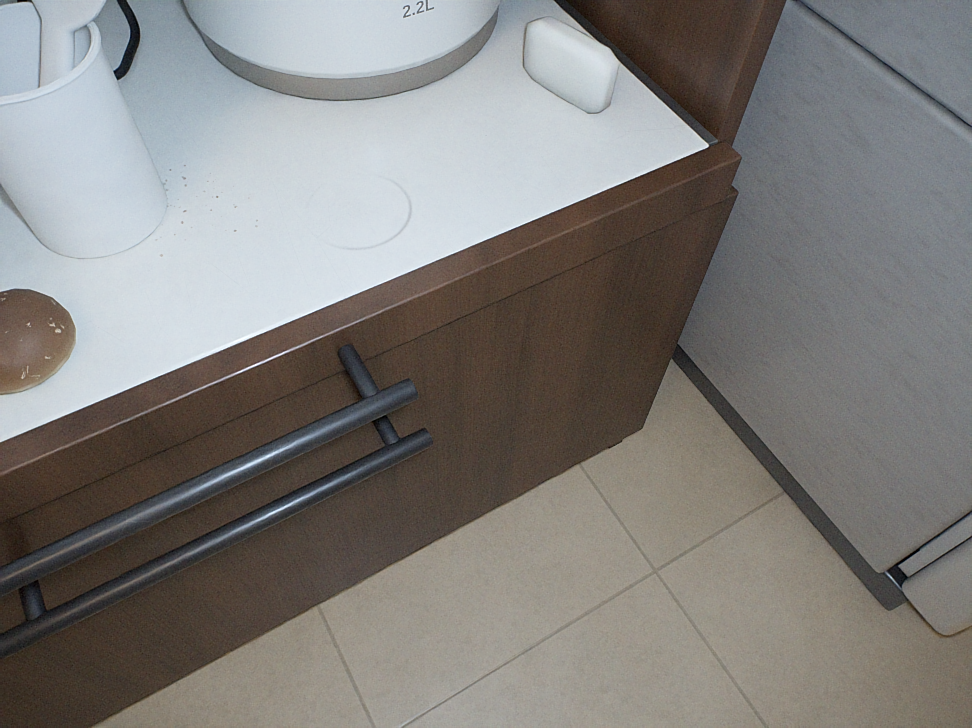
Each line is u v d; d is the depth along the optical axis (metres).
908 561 0.669
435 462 0.572
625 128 0.469
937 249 0.505
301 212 0.423
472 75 0.493
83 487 0.378
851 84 0.510
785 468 0.775
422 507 0.625
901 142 0.496
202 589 0.530
